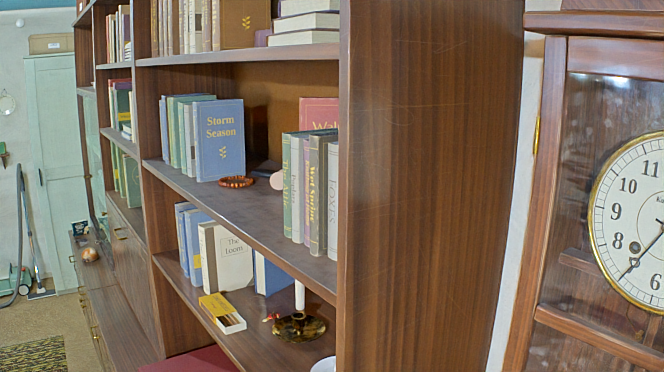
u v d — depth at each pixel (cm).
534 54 62.0
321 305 108.8
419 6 48.3
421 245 56.9
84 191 349.8
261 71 124.1
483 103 58.1
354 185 48.5
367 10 44.5
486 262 66.6
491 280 68.7
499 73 58.9
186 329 148.1
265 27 88.1
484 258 66.0
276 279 113.9
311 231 64.0
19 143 349.5
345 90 45.8
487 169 61.6
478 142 59.1
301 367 85.4
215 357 139.7
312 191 62.3
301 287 105.0
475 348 71.0
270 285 112.4
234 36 85.0
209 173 103.6
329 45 47.5
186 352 149.8
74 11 351.7
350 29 43.9
